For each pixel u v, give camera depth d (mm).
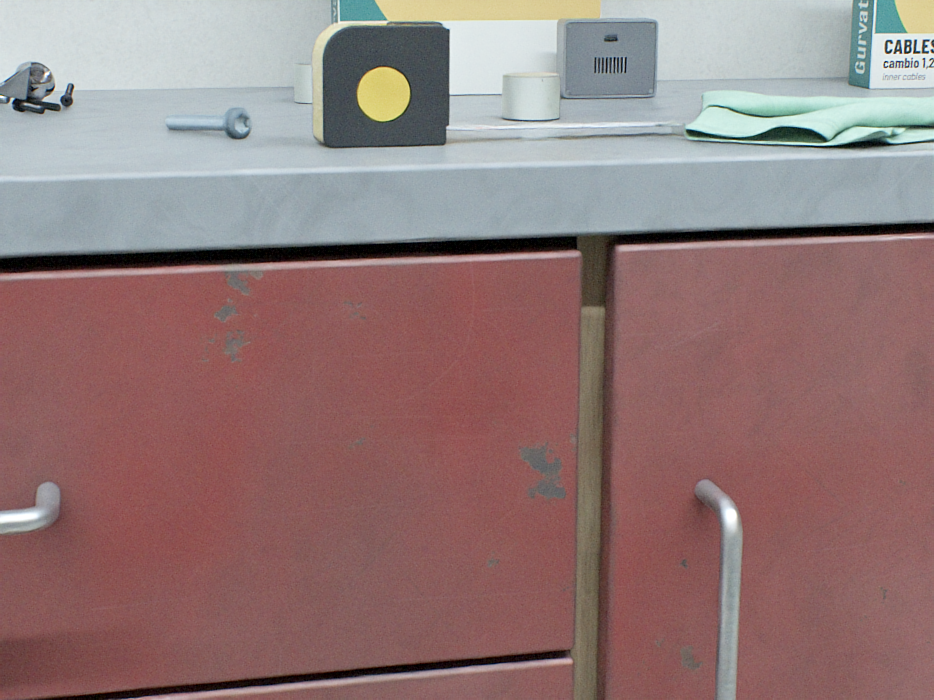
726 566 774
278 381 749
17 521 696
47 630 752
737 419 802
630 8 1177
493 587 795
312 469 762
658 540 808
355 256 754
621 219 766
